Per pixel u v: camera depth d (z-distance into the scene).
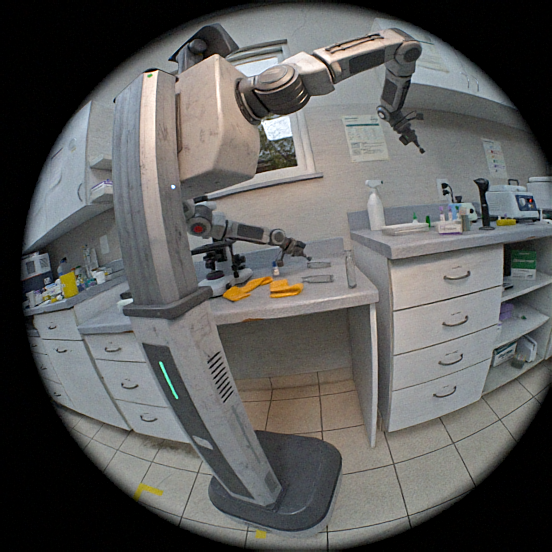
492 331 0.741
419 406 0.822
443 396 0.776
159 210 0.325
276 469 0.639
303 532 0.436
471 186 1.178
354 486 0.706
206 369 0.374
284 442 0.767
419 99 0.963
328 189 1.232
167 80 0.295
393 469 0.740
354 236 1.167
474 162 1.138
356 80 1.067
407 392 0.803
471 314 0.727
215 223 0.833
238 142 0.412
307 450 0.714
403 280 0.707
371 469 0.778
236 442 0.409
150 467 0.806
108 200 1.140
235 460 0.412
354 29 0.948
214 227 0.838
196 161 0.382
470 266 0.688
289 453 0.709
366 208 1.247
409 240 0.688
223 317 0.723
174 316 0.329
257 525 0.468
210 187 0.516
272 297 0.782
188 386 0.363
